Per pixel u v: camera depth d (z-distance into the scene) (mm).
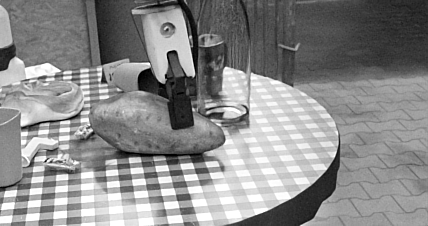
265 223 756
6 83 1527
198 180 837
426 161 2924
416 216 2530
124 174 878
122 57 4400
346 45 4632
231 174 840
